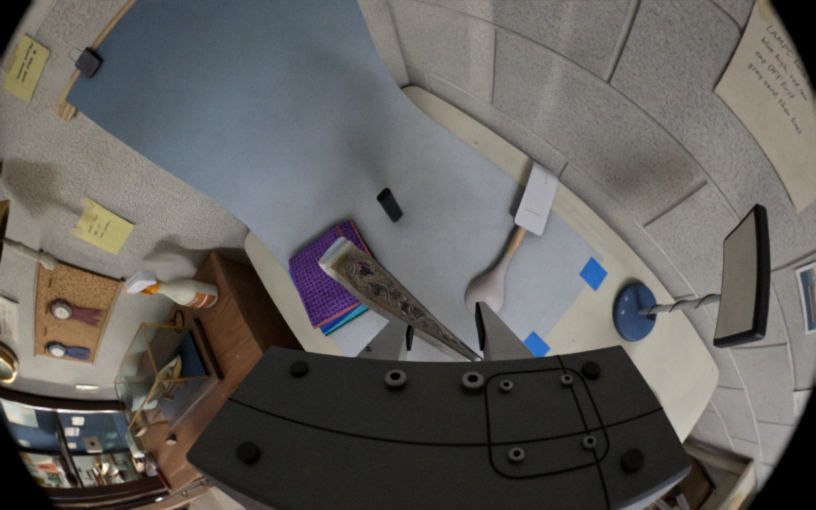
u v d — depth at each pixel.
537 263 0.466
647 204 0.335
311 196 0.599
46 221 0.177
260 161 0.525
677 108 0.182
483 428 0.051
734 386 0.207
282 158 0.552
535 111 0.431
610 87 0.261
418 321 0.131
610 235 0.444
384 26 0.511
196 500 1.044
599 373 0.057
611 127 0.308
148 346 0.355
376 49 0.552
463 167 0.557
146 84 0.242
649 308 0.335
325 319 0.501
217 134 0.410
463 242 0.510
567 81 0.317
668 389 0.308
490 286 0.450
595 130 0.342
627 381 0.050
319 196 0.600
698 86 0.133
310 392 0.065
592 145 0.371
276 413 0.057
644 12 0.132
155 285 0.389
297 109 0.506
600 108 0.302
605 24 0.190
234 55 0.329
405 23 0.487
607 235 0.446
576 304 0.426
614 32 0.188
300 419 0.055
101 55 0.142
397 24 0.508
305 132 0.551
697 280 0.290
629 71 0.213
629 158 0.315
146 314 0.526
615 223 0.446
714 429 0.291
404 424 0.054
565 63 0.293
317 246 0.548
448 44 0.457
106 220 0.315
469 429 0.051
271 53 0.376
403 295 0.135
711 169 0.177
